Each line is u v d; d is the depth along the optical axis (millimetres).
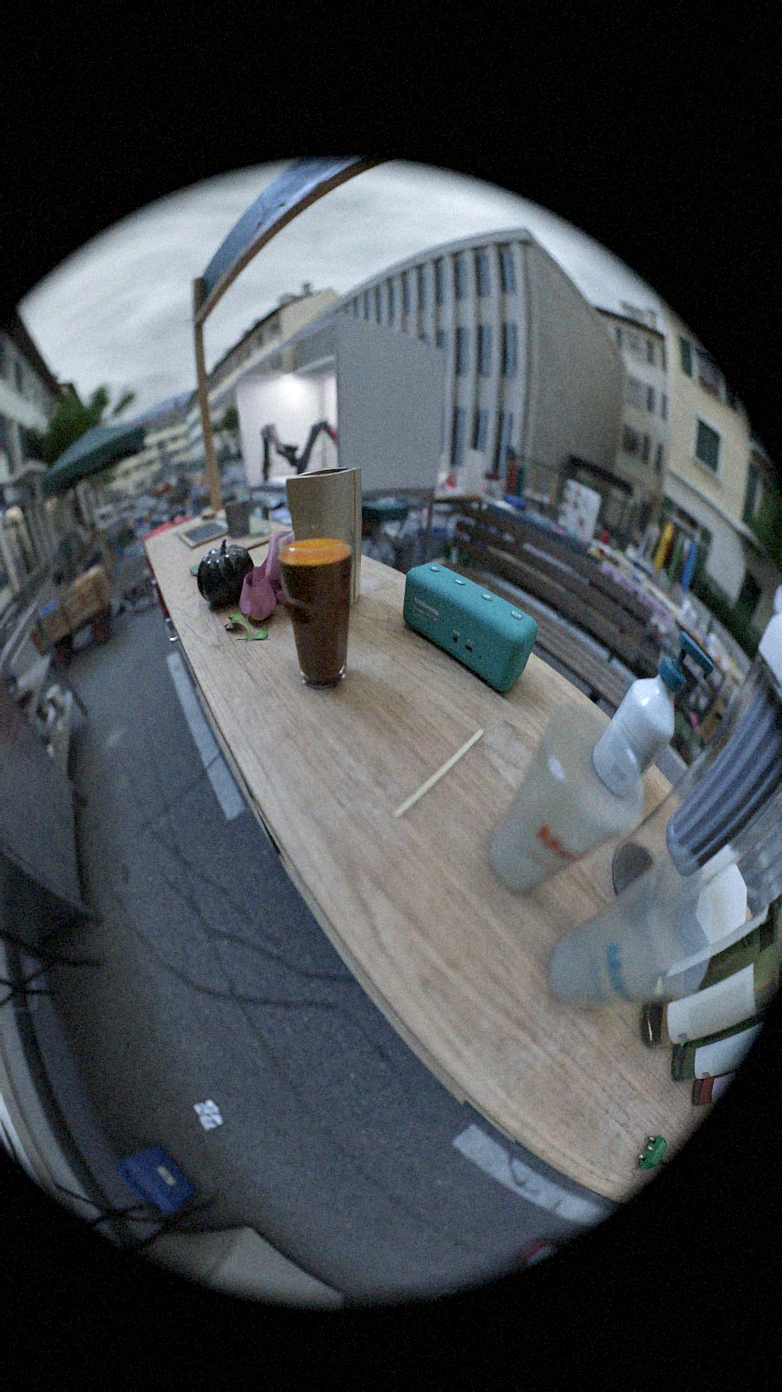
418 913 196
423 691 338
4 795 551
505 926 181
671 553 1686
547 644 1269
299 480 289
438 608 352
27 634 897
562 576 1294
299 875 221
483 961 168
